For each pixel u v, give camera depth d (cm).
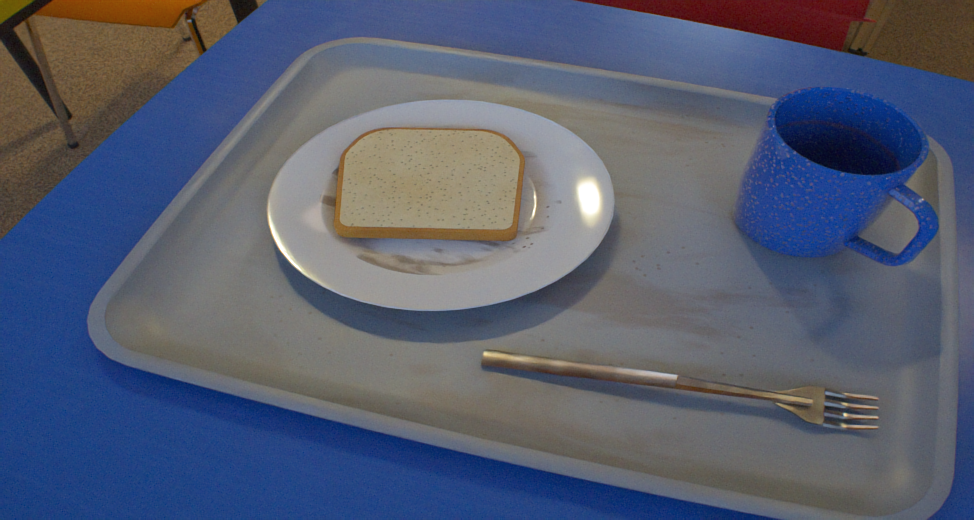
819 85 52.7
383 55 53.9
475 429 35.7
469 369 38.3
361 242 43.0
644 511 33.7
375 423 35.2
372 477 35.0
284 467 35.3
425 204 43.1
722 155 47.7
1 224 138.6
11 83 167.2
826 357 38.3
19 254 43.9
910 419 35.5
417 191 43.7
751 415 36.3
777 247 41.7
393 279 40.4
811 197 36.7
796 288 41.1
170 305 41.1
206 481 34.8
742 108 49.6
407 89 52.3
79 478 34.8
